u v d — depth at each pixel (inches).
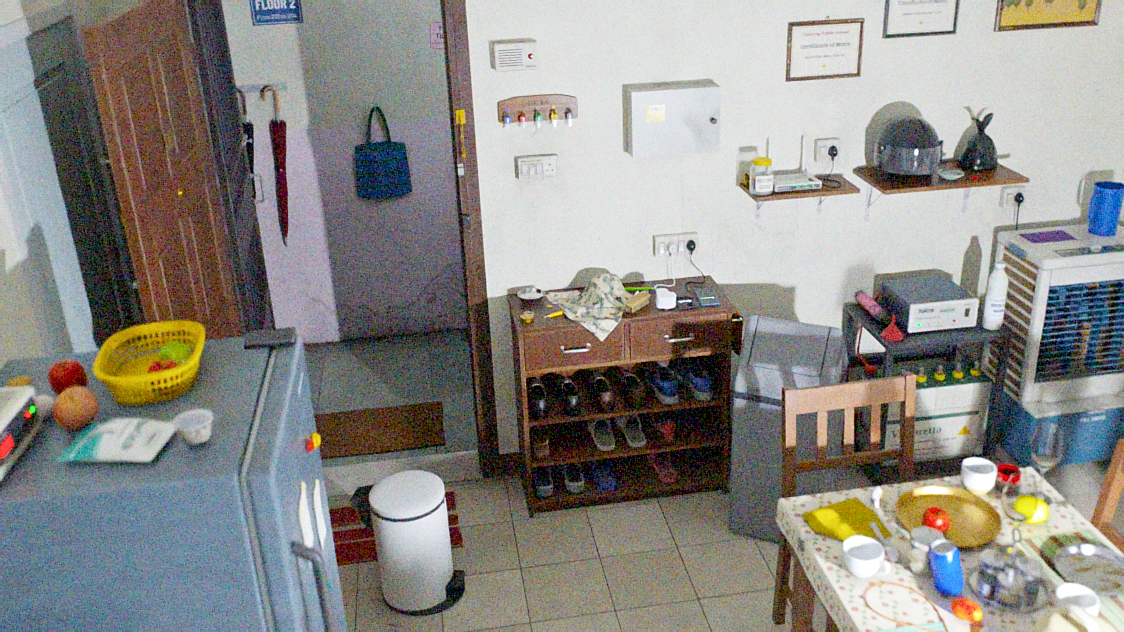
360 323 221.37
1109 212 160.51
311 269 214.80
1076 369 173.95
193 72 137.82
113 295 128.36
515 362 159.07
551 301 155.71
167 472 71.30
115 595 72.79
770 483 148.78
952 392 162.13
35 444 75.41
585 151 152.22
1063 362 165.30
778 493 148.85
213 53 161.14
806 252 165.01
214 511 71.51
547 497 160.55
